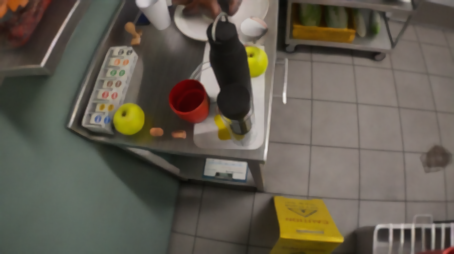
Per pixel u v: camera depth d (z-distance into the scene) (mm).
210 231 1294
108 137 634
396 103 1422
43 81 487
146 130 626
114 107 627
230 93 424
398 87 1462
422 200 1172
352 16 1404
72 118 571
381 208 1203
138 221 968
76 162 618
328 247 768
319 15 1446
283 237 725
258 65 584
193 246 1272
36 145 479
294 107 1512
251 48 594
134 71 710
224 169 1215
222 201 1352
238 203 1336
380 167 1291
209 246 1262
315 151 1388
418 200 1177
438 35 1578
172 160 1306
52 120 526
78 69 601
